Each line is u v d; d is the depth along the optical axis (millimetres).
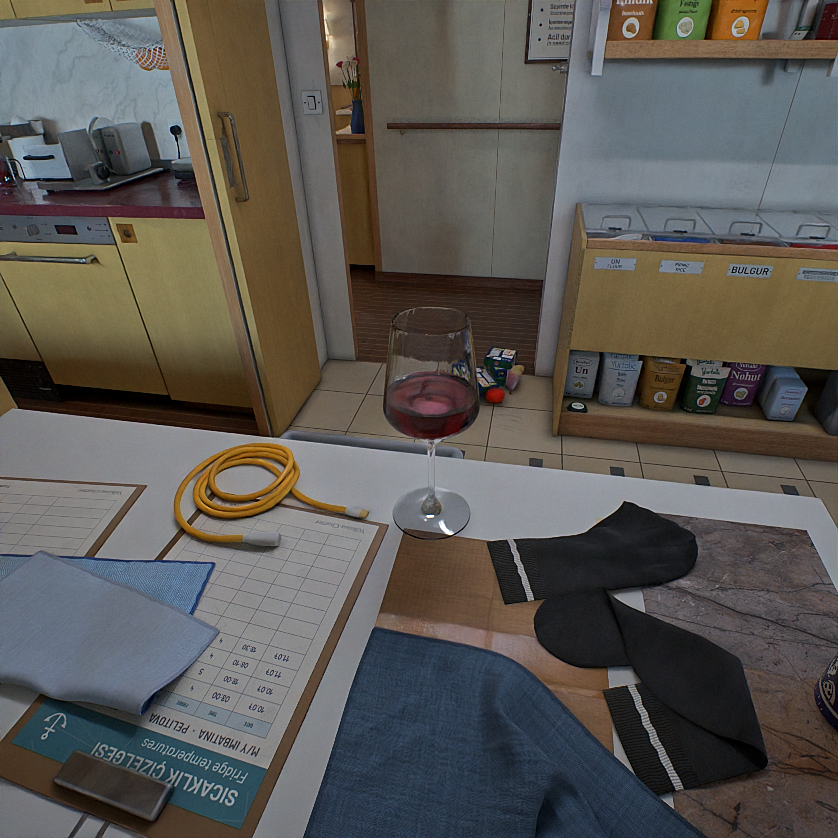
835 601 499
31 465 699
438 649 468
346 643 481
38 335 2224
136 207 1770
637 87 1807
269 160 1847
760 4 1470
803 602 500
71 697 430
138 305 2030
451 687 440
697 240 1680
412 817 365
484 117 2910
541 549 555
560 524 594
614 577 524
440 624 490
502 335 2896
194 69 1427
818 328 1690
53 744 409
